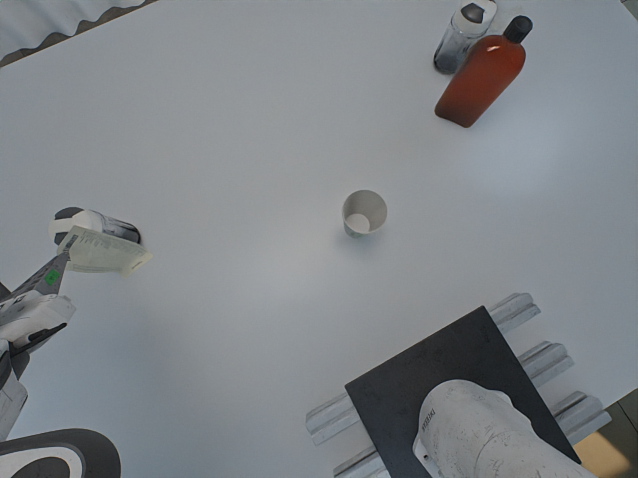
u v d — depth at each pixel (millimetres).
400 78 625
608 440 1273
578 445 1270
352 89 620
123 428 502
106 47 640
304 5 659
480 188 580
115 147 597
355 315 536
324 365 520
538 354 495
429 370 475
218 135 602
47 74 628
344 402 472
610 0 661
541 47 639
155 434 500
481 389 454
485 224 567
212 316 536
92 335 530
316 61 633
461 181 583
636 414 1292
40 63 633
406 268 551
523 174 585
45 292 326
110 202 576
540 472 264
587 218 568
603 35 644
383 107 613
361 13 655
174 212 572
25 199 577
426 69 629
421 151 594
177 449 496
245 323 534
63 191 580
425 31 646
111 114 611
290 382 515
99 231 452
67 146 598
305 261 554
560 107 612
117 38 644
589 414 468
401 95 618
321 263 553
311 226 566
